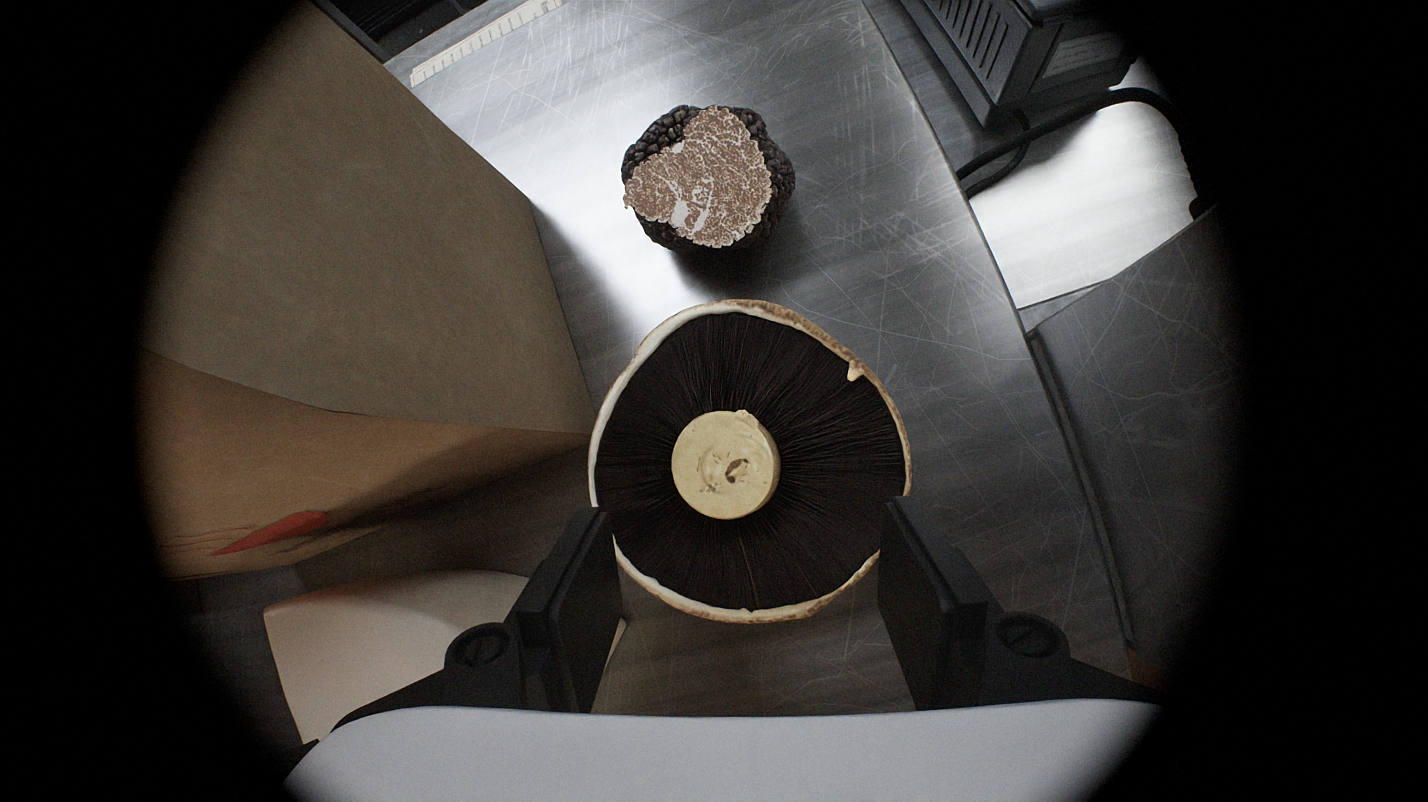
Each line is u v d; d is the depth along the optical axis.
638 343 0.209
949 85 0.403
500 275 0.180
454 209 0.164
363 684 0.140
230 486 0.098
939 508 0.173
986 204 0.385
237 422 0.079
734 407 0.168
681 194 0.166
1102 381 0.138
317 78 0.113
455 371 0.129
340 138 0.119
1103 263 0.357
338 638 0.145
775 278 0.198
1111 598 0.155
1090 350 0.140
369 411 0.095
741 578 0.163
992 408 0.173
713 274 0.204
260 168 0.093
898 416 0.152
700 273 0.206
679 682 0.188
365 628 0.142
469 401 0.129
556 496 0.209
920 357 0.181
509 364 0.159
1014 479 0.168
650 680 0.190
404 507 0.198
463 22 0.551
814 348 0.162
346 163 0.120
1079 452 0.169
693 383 0.175
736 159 0.162
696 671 0.187
